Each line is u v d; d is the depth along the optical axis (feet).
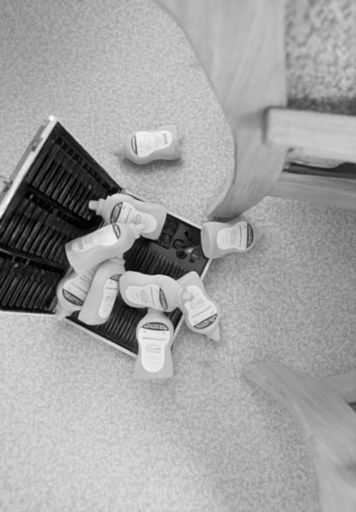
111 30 3.181
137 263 2.741
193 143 2.998
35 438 2.610
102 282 2.333
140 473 2.571
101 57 3.135
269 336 2.737
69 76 3.104
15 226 1.917
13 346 2.720
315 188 1.933
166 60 3.129
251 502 2.544
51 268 2.404
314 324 2.752
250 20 0.806
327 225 2.882
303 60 1.053
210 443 2.607
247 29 0.833
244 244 2.676
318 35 0.954
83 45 3.155
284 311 2.768
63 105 3.056
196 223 2.884
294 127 1.140
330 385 1.875
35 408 2.645
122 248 2.314
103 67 3.118
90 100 3.063
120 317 2.665
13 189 1.769
